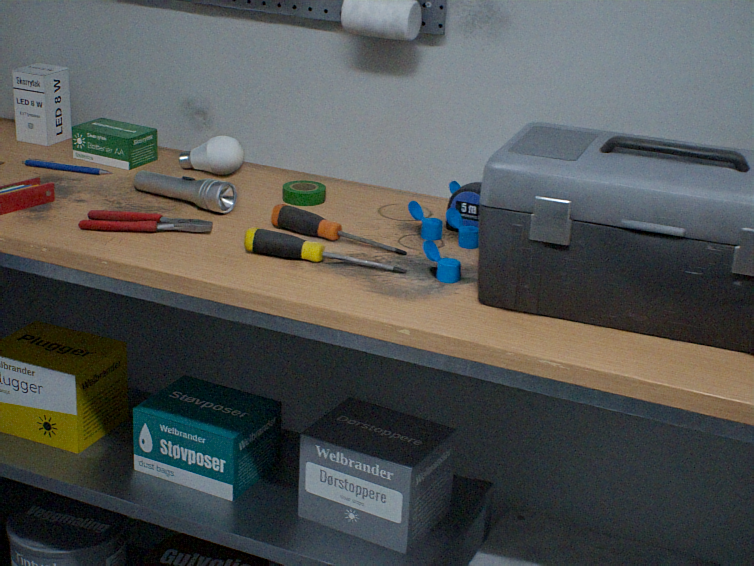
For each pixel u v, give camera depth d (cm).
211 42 197.2
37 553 198.4
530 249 146.1
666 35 167.8
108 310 223.4
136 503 178.8
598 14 170.6
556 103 177.1
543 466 196.6
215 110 200.9
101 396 193.4
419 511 170.6
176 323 217.9
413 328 144.4
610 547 177.0
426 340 144.2
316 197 182.4
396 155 190.0
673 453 186.7
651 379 134.6
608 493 193.3
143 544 238.1
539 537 178.6
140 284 159.0
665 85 169.9
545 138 152.6
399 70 185.4
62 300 227.1
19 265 173.2
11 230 167.9
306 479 174.7
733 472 183.7
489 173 144.8
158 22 200.1
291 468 189.5
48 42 210.2
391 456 167.9
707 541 188.9
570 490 195.9
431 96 184.6
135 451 185.9
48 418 190.8
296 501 181.1
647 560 174.5
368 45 186.2
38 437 192.9
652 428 186.8
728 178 141.2
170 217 175.3
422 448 170.2
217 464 179.4
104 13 203.8
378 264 159.6
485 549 175.2
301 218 169.8
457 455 202.6
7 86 216.8
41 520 206.2
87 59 208.0
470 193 171.5
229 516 176.8
